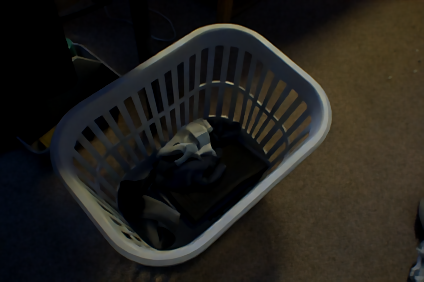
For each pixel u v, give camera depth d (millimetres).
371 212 1188
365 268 1108
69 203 1137
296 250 1118
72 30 1443
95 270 1056
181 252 704
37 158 1196
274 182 783
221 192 1008
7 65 488
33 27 526
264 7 1567
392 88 1419
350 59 1470
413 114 1371
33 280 1033
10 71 495
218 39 988
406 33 1554
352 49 1494
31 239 1082
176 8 1531
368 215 1183
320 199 1197
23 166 1181
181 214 1022
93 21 1470
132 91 907
